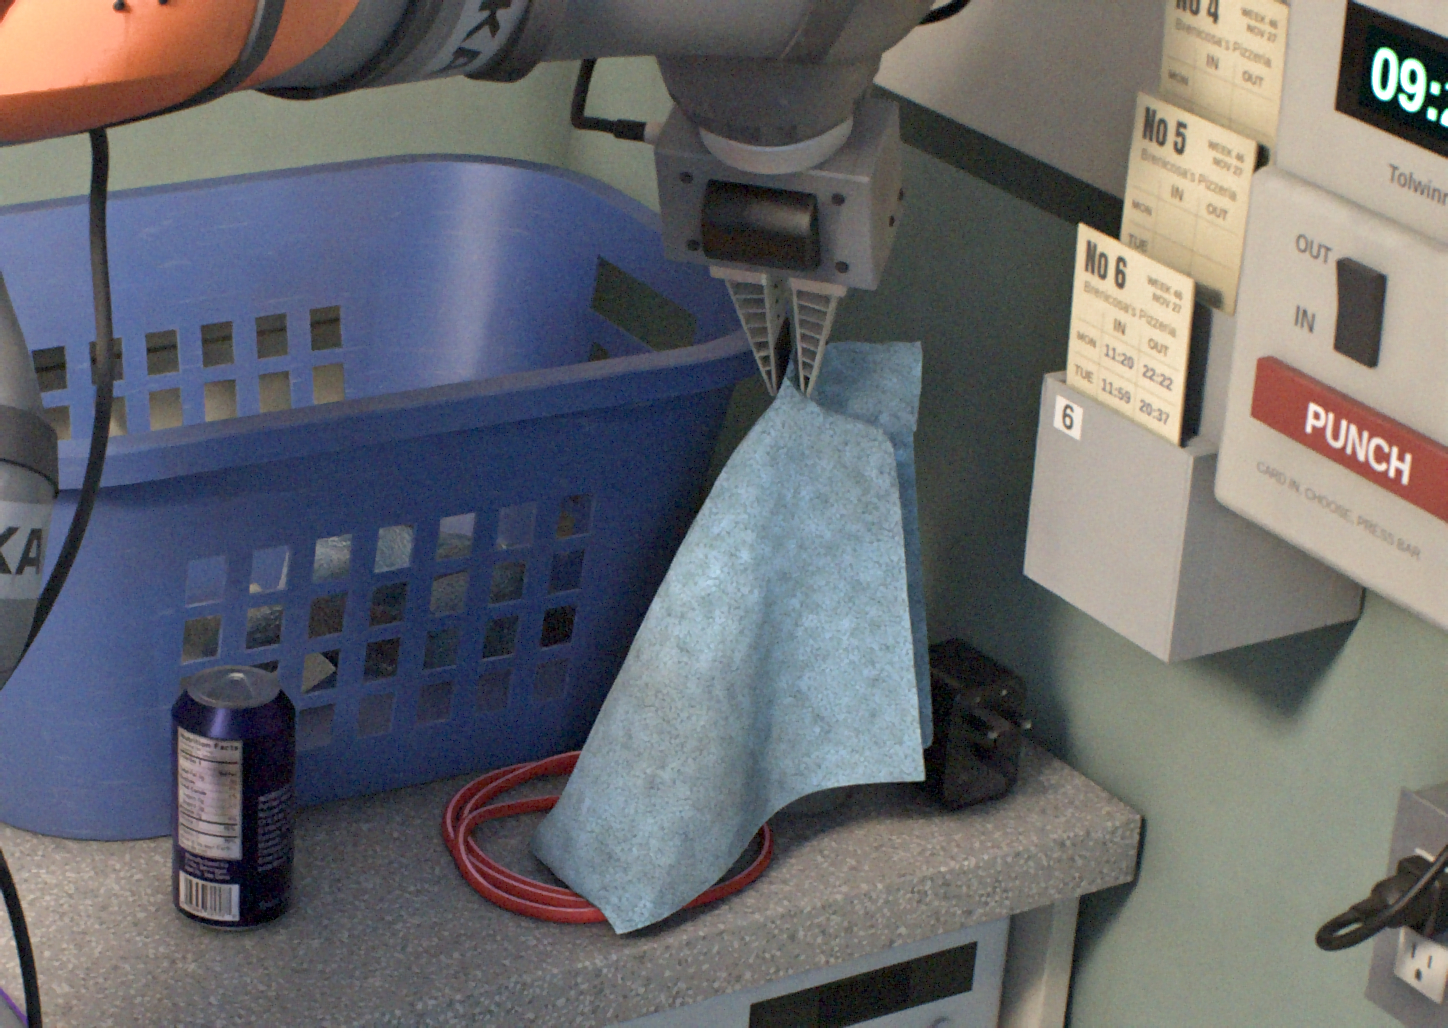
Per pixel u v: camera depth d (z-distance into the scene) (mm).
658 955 1747
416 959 1722
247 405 2047
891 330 2012
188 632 1968
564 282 2044
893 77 1962
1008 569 1959
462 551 2018
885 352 1723
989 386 1941
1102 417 1659
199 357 2025
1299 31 1491
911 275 1984
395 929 1747
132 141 2124
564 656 1878
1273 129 1573
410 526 2052
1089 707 1919
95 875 1782
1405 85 1438
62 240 1967
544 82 2254
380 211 2054
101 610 1721
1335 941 1572
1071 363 1675
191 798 1706
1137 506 1649
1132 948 1925
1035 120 1859
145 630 1737
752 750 1755
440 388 1735
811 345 1675
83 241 1973
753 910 1777
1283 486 1544
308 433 1693
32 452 1214
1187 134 1606
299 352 2054
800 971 1801
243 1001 1680
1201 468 1611
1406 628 1683
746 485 1709
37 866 1788
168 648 1749
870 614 1748
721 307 1908
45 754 1778
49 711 1759
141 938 1729
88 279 1980
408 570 1794
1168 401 1616
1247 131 1589
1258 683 1790
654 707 1726
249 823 1706
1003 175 1892
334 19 1240
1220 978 1862
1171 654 1651
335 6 1235
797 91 1505
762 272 1624
